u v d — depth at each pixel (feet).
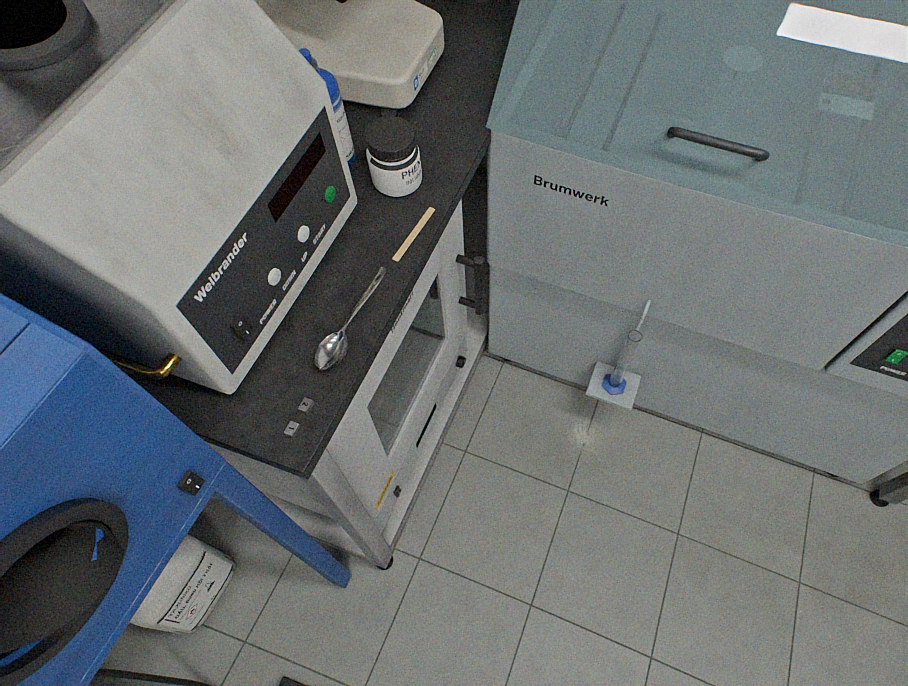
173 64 2.185
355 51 3.458
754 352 4.489
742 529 5.454
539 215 3.977
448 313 4.599
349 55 3.442
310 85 2.557
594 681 4.888
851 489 5.657
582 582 5.203
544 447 5.724
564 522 5.419
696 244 3.702
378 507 4.555
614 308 4.640
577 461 5.674
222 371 2.575
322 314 2.948
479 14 3.967
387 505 4.801
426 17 3.605
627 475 5.631
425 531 5.345
